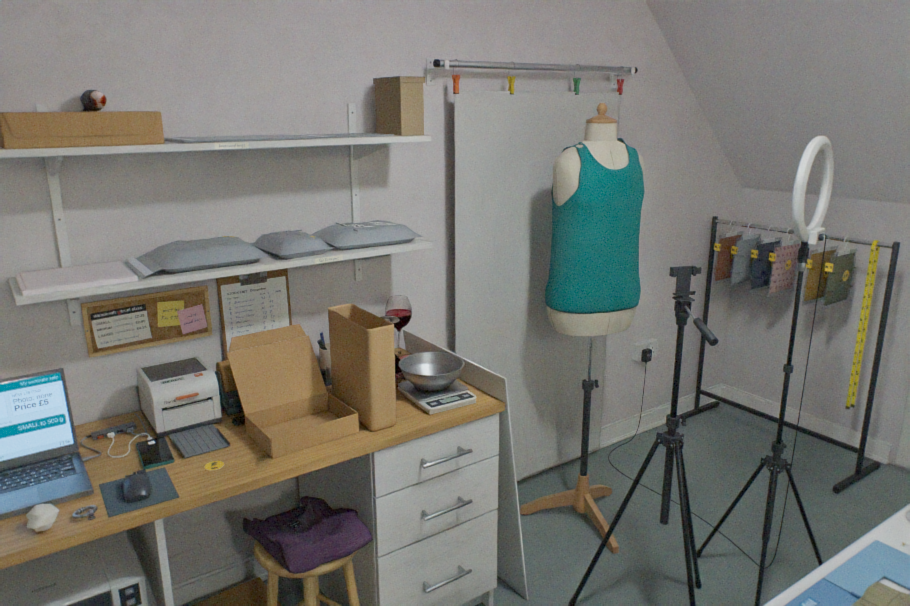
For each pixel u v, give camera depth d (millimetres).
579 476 2759
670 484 2092
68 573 1655
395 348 2588
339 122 2281
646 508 2893
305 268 2324
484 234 2620
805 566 2524
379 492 1925
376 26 2283
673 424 2031
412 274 2576
